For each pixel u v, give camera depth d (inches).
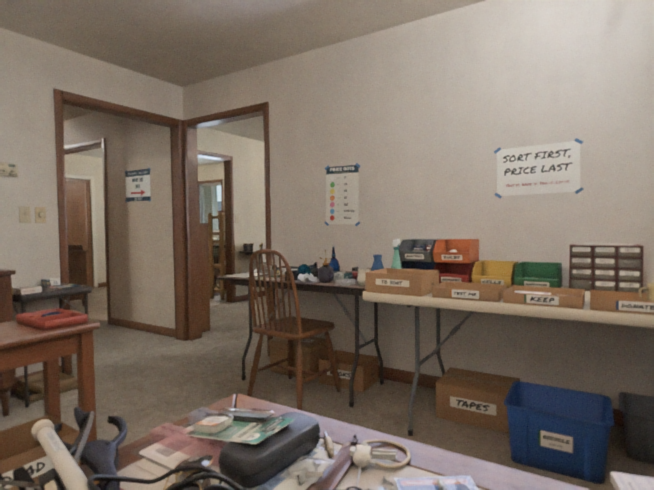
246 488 20.97
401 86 113.46
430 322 111.61
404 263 106.89
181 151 159.67
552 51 94.17
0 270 96.84
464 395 91.46
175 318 164.25
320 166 128.29
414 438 85.59
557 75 93.82
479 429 88.97
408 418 86.64
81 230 305.25
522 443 75.17
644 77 85.62
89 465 21.17
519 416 74.99
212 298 257.97
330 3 101.61
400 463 22.71
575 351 93.97
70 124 204.57
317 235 129.83
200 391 111.98
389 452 23.43
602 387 91.50
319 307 130.44
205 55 131.21
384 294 85.34
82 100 128.88
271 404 31.07
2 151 112.05
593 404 80.02
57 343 58.73
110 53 128.76
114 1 99.42
